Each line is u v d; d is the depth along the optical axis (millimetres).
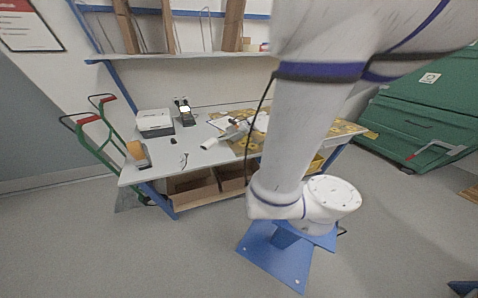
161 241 1134
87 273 976
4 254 1065
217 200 1260
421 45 186
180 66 1086
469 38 178
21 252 1075
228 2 863
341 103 231
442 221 1261
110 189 1540
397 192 1507
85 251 1080
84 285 927
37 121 1132
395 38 174
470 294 795
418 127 1523
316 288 915
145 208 1362
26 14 719
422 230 1200
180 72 1115
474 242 1127
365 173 1729
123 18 629
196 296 887
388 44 183
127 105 1162
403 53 200
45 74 892
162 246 1106
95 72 959
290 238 847
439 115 1361
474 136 1238
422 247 1100
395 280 946
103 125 1213
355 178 1664
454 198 1448
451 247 1099
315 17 154
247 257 1040
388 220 1268
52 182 1560
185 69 1111
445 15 152
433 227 1219
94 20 802
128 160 823
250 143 962
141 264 1016
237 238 1151
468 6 146
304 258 1035
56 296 887
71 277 959
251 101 1489
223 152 884
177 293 897
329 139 1017
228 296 887
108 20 818
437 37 173
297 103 231
